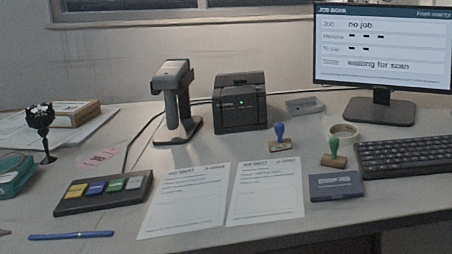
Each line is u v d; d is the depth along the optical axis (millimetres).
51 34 2228
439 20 1062
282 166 862
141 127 1049
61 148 939
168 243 640
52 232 664
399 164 850
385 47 1103
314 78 1163
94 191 740
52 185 794
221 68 2488
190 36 2403
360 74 1129
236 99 996
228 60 2487
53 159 882
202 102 1204
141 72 2383
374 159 859
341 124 1026
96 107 1095
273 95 1276
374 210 722
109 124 1066
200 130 1033
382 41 1103
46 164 868
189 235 658
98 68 2323
